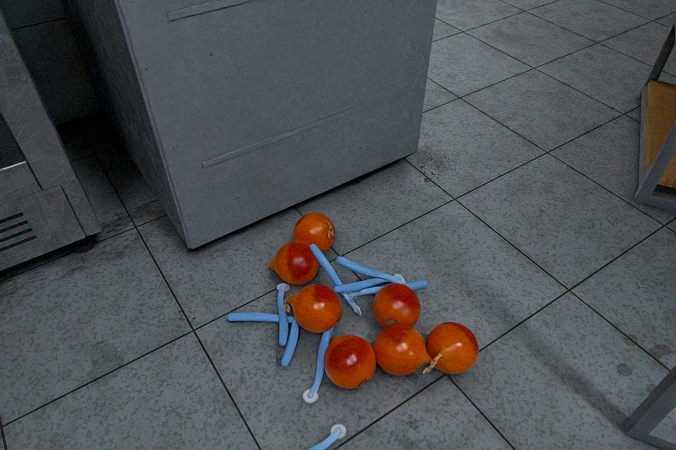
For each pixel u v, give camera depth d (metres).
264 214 1.015
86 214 0.917
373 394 0.789
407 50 0.971
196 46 0.731
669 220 1.063
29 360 0.832
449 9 1.831
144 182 1.150
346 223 1.057
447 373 0.790
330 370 0.757
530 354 0.839
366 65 0.935
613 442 0.737
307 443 0.736
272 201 1.006
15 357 0.836
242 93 0.821
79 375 0.812
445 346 0.766
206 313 0.897
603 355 0.837
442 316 0.892
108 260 0.985
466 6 1.850
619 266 0.973
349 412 0.769
